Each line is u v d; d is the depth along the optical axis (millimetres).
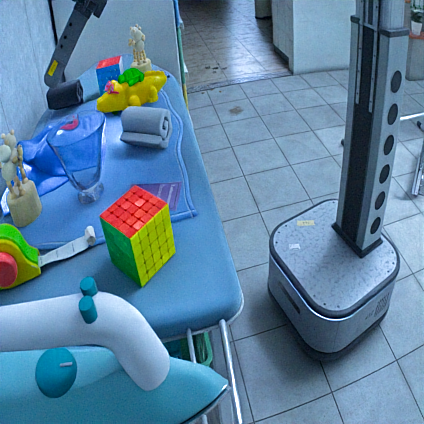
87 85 929
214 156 2278
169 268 433
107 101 722
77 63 1150
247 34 4194
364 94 996
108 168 603
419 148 2163
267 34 4144
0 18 626
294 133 2394
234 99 2850
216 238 461
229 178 2097
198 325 395
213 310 392
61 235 490
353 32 954
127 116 610
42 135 678
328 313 1076
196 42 4125
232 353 1321
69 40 430
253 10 5186
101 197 546
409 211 1745
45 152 570
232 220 1843
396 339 1249
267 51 3664
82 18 423
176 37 1193
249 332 1378
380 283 1123
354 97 1041
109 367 277
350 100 1064
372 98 965
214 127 2546
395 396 1089
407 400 1066
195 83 3173
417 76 2986
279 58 3482
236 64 3435
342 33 3020
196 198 523
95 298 243
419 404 1042
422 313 1305
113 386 270
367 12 879
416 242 1586
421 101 2676
